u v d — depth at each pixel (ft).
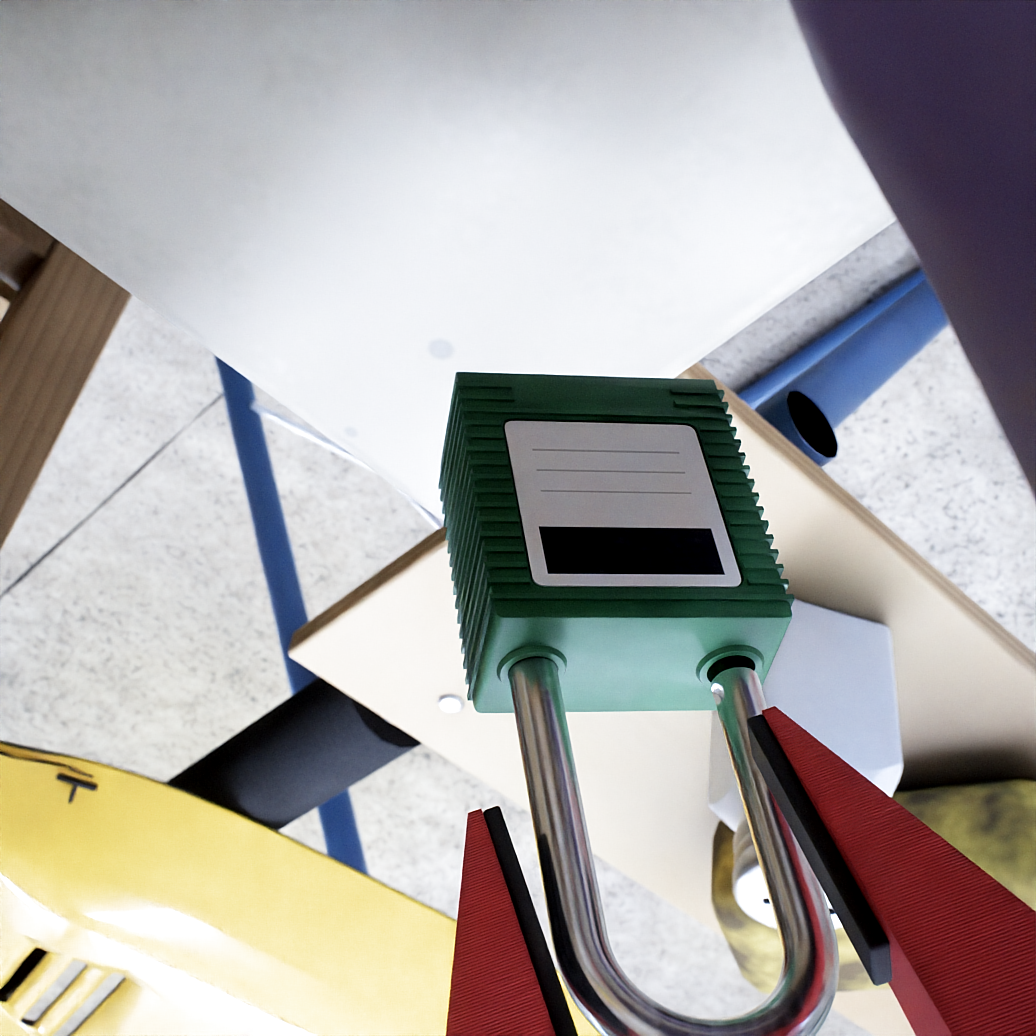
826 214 0.837
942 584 1.596
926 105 0.244
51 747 6.347
